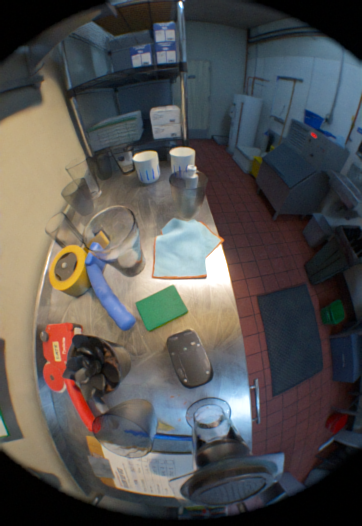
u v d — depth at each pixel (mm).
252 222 1533
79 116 320
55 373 164
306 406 548
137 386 198
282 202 1272
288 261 1282
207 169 2098
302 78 495
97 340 162
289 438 381
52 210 330
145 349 235
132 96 683
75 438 100
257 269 1261
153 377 208
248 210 1626
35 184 245
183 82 286
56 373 164
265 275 1228
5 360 99
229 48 802
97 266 284
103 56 261
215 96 1952
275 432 478
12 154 138
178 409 174
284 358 848
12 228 187
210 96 1956
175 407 177
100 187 485
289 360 831
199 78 1573
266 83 1108
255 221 1540
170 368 217
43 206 290
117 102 671
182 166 422
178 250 320
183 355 200
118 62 377
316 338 873
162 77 493
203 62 1211
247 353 922
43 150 241
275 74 806
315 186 1026
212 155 2383
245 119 1721
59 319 255
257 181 1651
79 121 337
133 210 404
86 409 145
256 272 1247
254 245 1386
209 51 942
